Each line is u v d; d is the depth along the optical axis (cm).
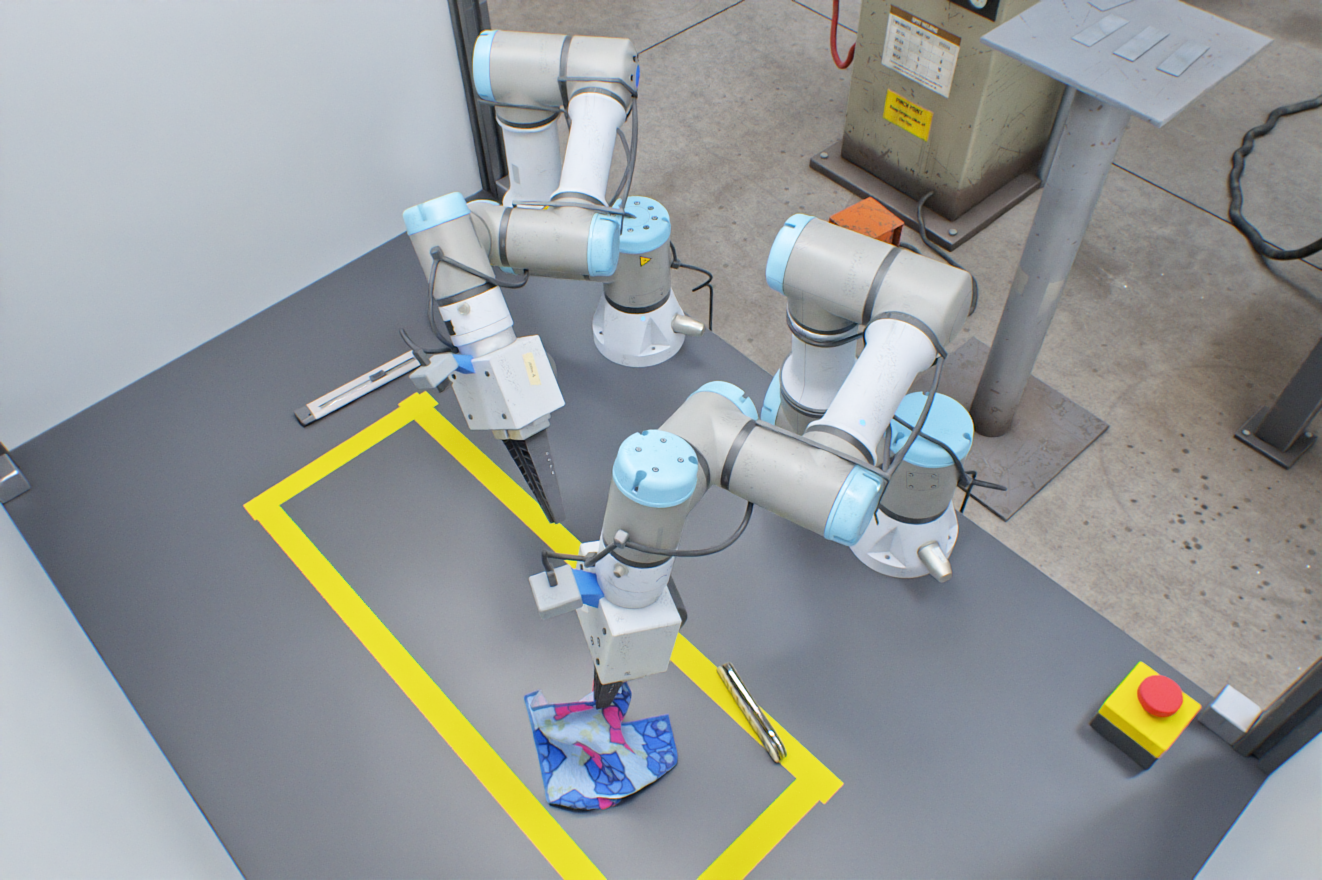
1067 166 167.8
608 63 111.1
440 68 147.0
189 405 138.8
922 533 115.1
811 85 304.9
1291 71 303.0
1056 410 224.2
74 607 119.9
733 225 266.7
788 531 123.9
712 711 110.0
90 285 129.3
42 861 44.9
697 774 105.8
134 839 65.7
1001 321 199.4
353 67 137.2
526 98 114.8
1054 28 155.4
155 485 130.6
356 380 139.3
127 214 127.3
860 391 84.5
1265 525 206.0
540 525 125.3
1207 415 223.8
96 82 115.9
